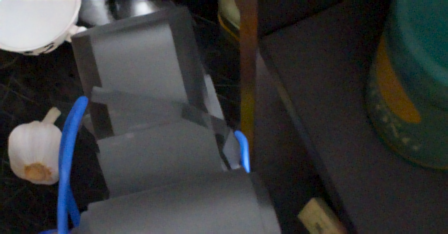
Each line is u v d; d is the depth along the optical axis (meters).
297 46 0.493
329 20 0.495
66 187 0.423
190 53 0.458
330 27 0.494
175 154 0.436
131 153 0.436
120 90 0.434
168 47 0.431
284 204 0.854
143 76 0.433
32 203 0.884
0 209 0.886
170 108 0.427
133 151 0.436
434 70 0.366
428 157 0.446
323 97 0.483
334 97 0.482
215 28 0.914
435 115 0.396
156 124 0.435
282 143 0.712
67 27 0.856
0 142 0.906
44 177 0.856
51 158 0.846
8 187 0.892
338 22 0.494
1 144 0.906
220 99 0.892
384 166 0.468
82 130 0.474
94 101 0.426
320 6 0.493
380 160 0.469
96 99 0.427
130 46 0.432
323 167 0.473
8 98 0.919
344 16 0.495
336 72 0.486
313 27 0.495
